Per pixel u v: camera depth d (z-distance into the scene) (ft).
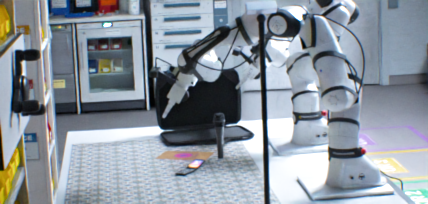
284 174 12.589
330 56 11.509
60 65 30.416
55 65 30.404
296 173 12.611
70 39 30.304
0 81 11.146
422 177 21.645
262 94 9.667
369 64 33.542
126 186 12.323
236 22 11.959
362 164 11.651
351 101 11.420
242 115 29.418
